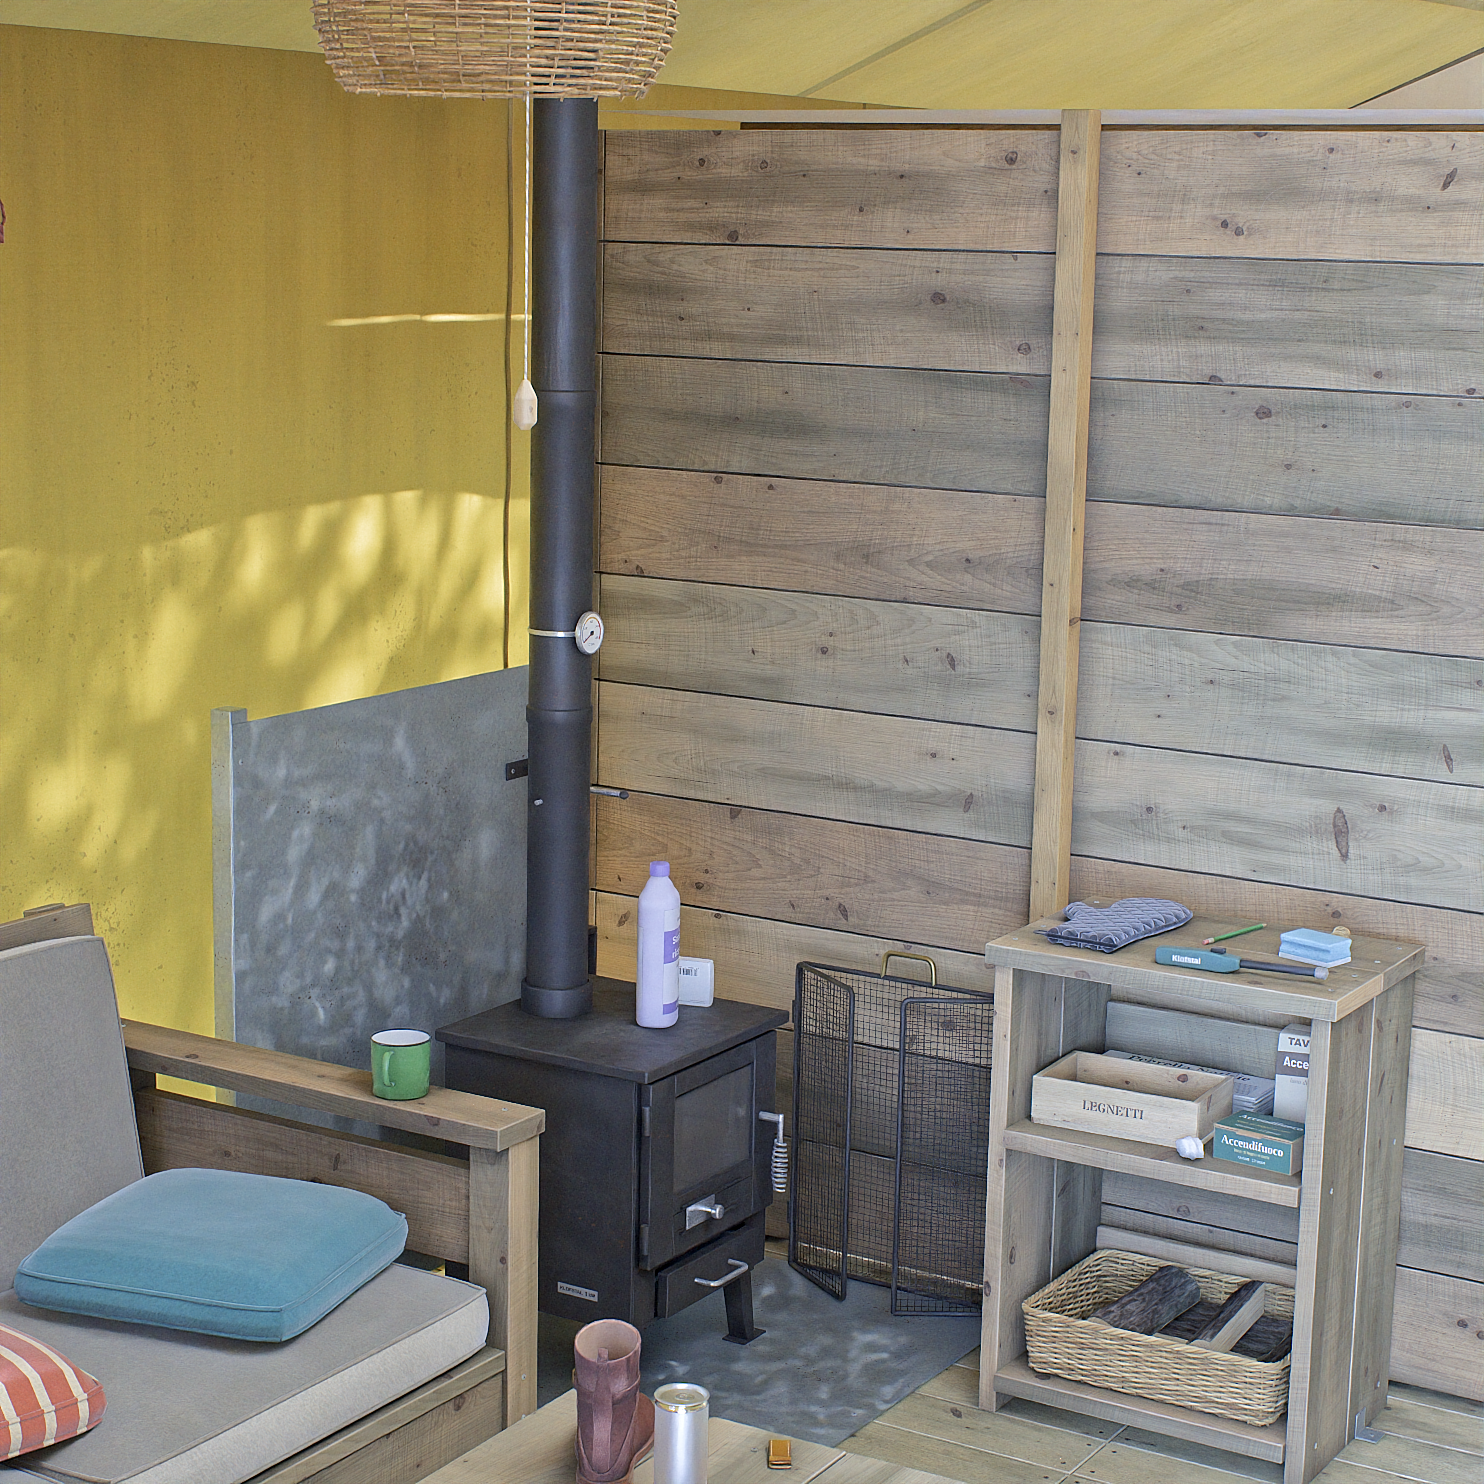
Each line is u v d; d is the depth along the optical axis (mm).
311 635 4756
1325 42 6988
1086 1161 4356
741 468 5043
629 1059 4372
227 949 4384
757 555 5050
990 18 5764
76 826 4333
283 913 4467
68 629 4270
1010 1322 4532
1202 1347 4356
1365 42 7157
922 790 4943
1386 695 4480
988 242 4729
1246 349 4521
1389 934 4534
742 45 5372
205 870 4596
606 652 5251
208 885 4606
